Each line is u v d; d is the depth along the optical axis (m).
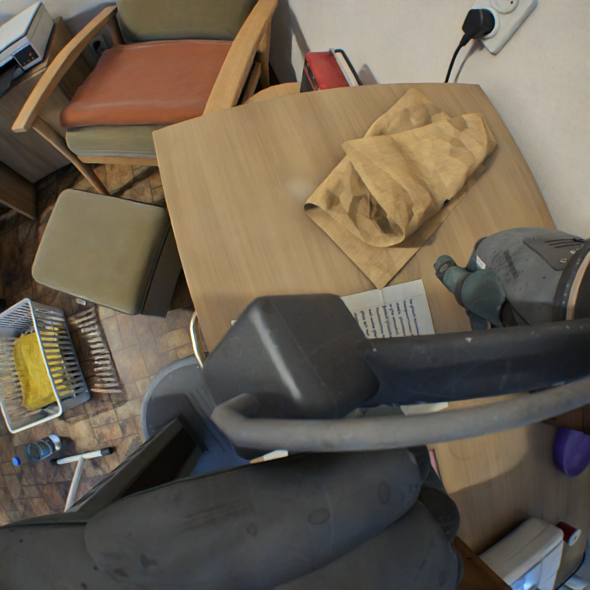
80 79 0.813
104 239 0.688
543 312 0.079
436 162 0.254
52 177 1.060
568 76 0.180
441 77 0.372
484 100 0.293
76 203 0.693
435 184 0.252
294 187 0.248
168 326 1.039
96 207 0.697
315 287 0.239
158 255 0.736
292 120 0.257
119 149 0.702
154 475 0.501
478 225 0.263
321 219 0.243
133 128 0.661
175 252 0.865
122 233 0.695
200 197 0.239
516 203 0.274
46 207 1.042
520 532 0.205
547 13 0.147
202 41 0.714
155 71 0.679
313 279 0.239
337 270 0.242
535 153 0.281
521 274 0.095
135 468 0.464
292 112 0.259
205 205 0.239
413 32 0.367
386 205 0.222
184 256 0.232
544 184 0.287
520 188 0.278
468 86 0.293
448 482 0.228
